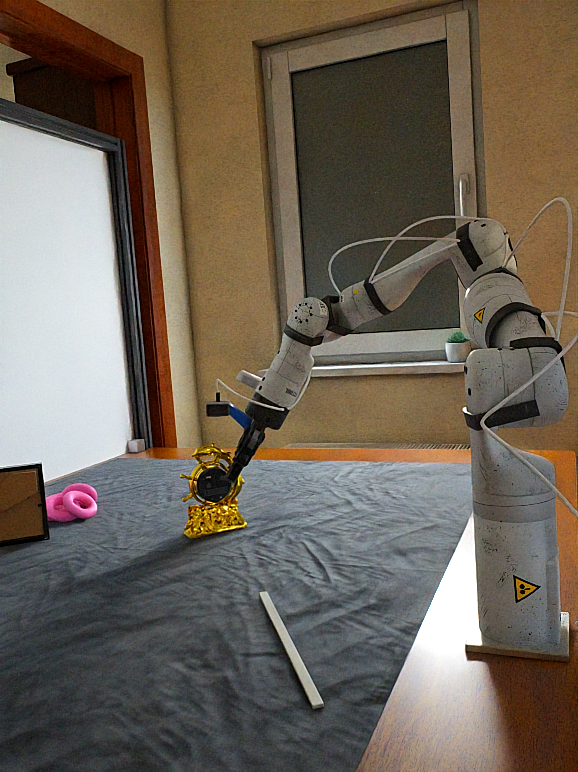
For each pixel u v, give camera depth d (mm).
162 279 2534
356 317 1219
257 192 2575
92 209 2041
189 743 649
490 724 647
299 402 2610
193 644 847
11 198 1745
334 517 1327
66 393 1913
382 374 2389
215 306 2698
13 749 659
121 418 2142
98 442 2036
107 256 2101
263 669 775
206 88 2604
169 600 987
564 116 2157
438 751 613
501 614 776
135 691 748
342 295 1223
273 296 2628
